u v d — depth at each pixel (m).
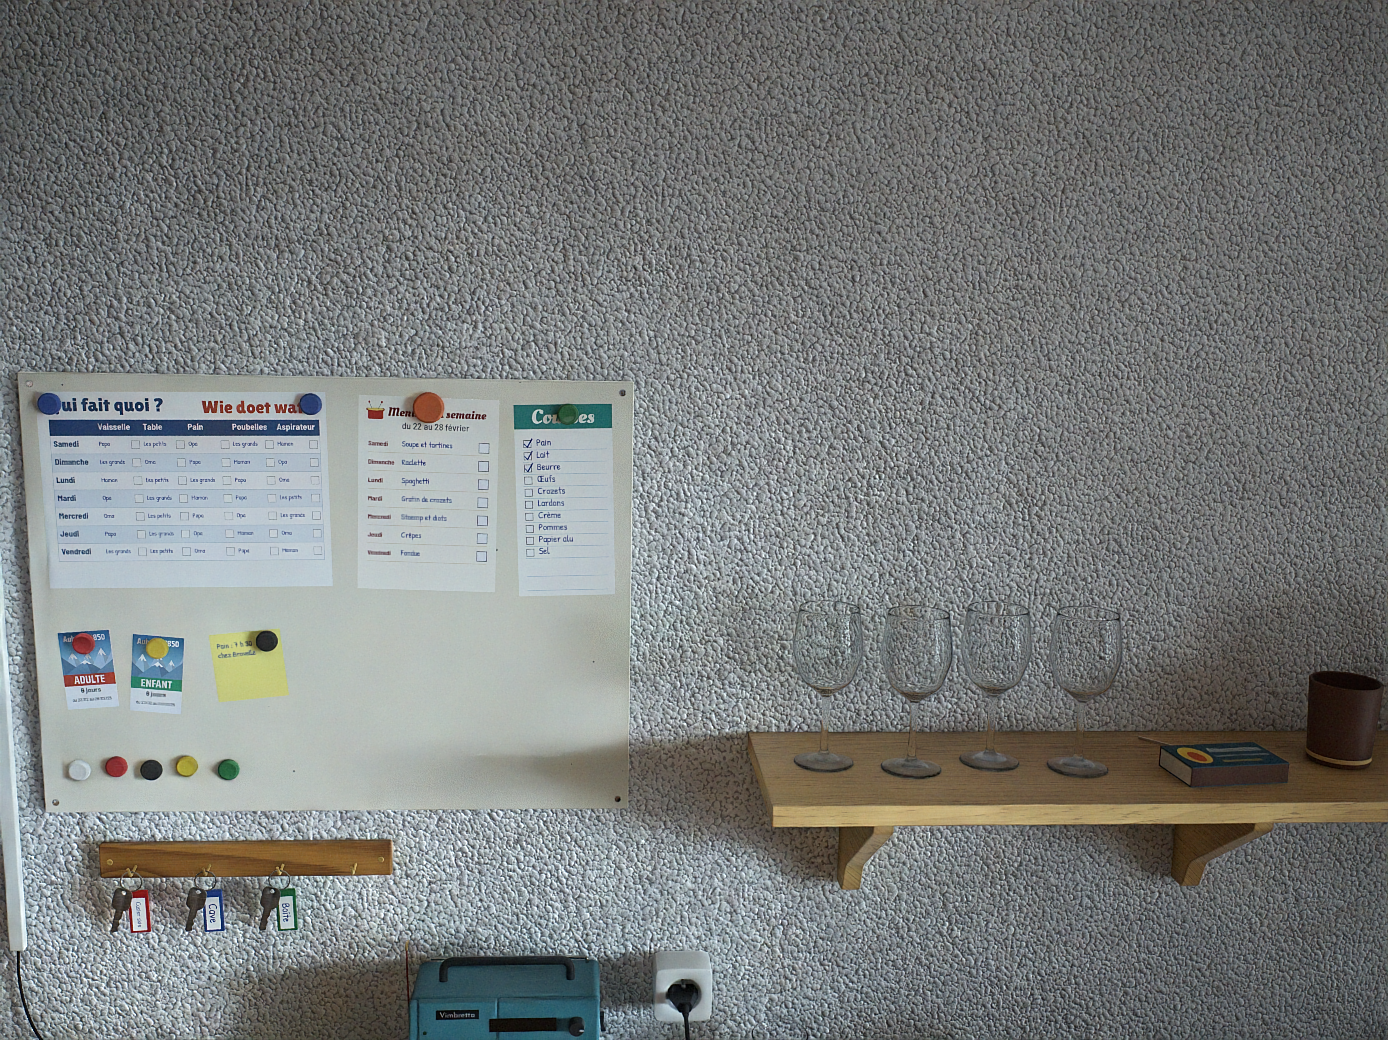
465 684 1.478
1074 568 1.514
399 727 1.481
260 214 1.386
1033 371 1.472
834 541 1.489
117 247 1.381
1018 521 1.500
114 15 1.343
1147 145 1.438
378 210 1.394
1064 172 1.437
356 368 1.420
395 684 1.472
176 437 1.410
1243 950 1.611
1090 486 1.499
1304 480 1.515
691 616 1.492
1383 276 1.481
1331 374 1.496
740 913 1.557
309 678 1.464
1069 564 1.513
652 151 1.403
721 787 1.529
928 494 1.487
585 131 1.395
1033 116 1.425
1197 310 1.473
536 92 1.385
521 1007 1.440
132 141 1.365
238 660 1.455
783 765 1.414
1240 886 1.597
